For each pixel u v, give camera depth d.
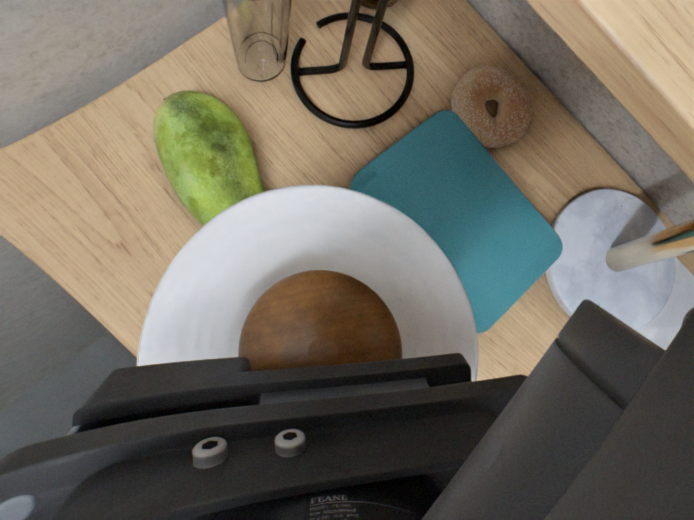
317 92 0.507
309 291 0.148
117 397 0.100
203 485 0.084
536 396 0.051
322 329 0.143
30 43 0.339
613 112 0.606
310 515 0.083
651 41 0.171
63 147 0.383
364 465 0.096
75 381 0.913
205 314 0.170
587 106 0.626
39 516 0.083
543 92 0.631
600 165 0.636
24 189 0.364
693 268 0.652
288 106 0.489
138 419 0.104
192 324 0.167
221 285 0.176
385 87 0.543
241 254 0.183
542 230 0.513
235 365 0.120
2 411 0.865
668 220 0.657
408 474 0.097
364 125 0.514
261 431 0.099
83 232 0.373
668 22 0.177
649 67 0.167
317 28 0.526
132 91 0.420
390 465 0.097
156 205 0.405
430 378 0.133
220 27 0.476
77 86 0.405
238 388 0.111
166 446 0.091
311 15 0.526
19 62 0.344
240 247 0.183
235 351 0.171
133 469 0.086
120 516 0.077
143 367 0.113
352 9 0.424
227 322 0.173
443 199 0.479
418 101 0.556
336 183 0.491
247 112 0.468
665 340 0.603
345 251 0.203
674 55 0.173
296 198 0.199
